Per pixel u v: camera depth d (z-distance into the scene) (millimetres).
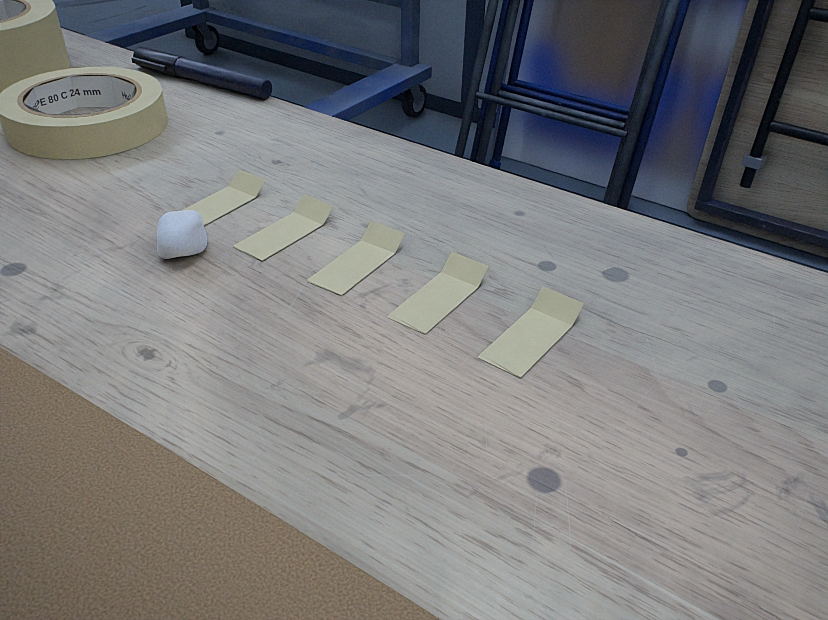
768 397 361
